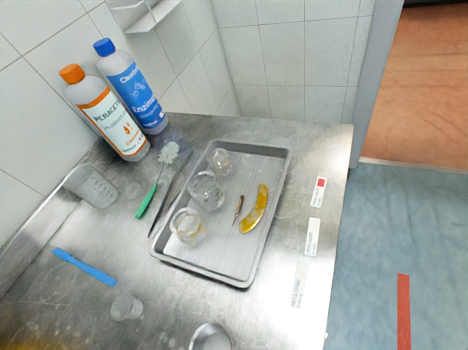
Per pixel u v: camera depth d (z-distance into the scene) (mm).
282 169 546
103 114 546
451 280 1090
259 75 1246
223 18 1073
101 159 663
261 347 358
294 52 1087
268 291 401
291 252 431
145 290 448
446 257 1148
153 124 699
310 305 376
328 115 1300
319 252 421
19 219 522
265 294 399
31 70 500
